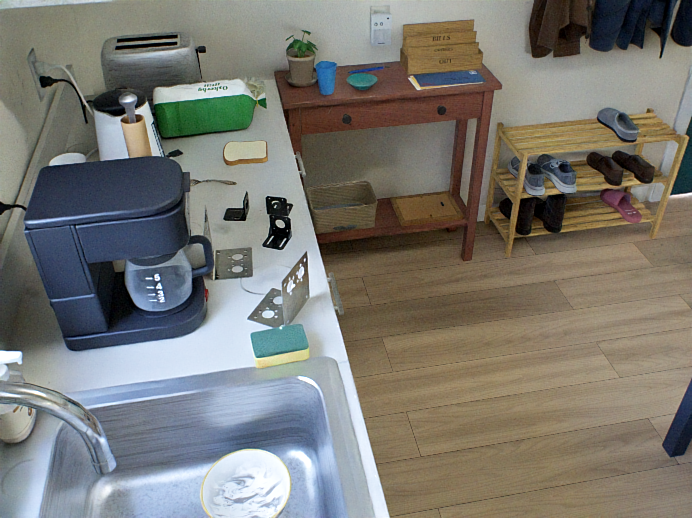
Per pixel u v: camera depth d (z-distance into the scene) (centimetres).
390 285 274.8
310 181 281.3
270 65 248.1
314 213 262.8
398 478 203.2
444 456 209.3
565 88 277.5
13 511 94.9
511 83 271.4
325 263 286.7
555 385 231.8
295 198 159.3
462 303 265.7
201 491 110.3
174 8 229.7
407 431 217.0
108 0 120.9
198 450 119.9
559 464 206.7
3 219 135.2
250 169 170.2
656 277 277.4
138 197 107.4
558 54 256.2
